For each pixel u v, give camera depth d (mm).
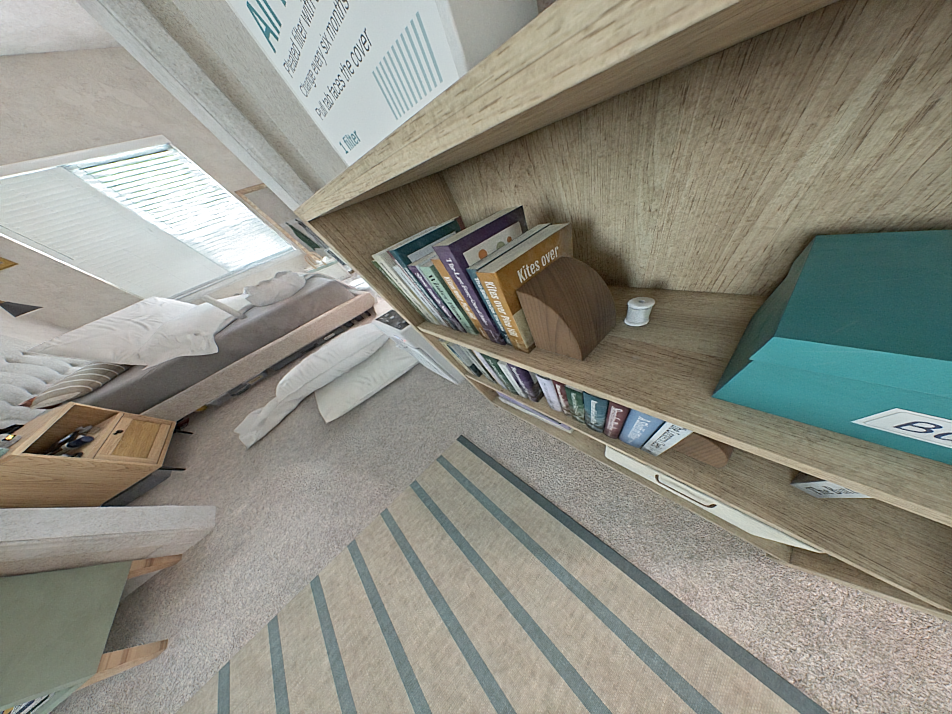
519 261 226
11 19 1568
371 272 385
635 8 52
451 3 123
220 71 498
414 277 327
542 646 453
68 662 539
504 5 139
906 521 265
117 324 1505
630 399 231
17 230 2053
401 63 157
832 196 193
